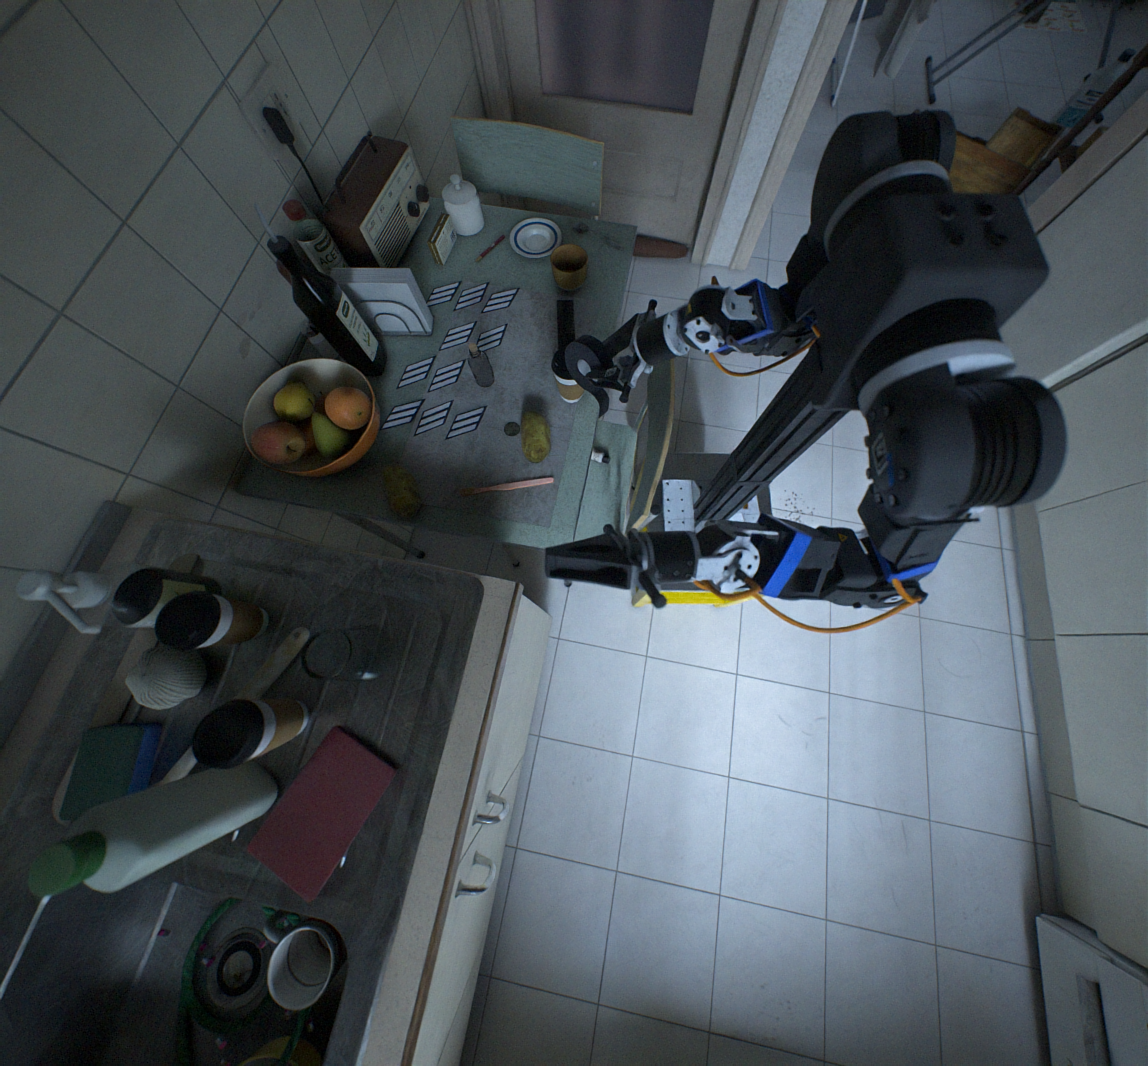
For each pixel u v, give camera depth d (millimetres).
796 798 1274
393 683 540
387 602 574
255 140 708
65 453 538
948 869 1219
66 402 530
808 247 503
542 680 1377
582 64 1409
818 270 506
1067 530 1286
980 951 1162
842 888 1206
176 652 527
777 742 1320
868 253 354
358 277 770
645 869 1221
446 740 519
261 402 757
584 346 628
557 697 1362
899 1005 1128
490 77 1406
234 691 540
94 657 547
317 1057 529
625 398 561
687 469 1091
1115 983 958
